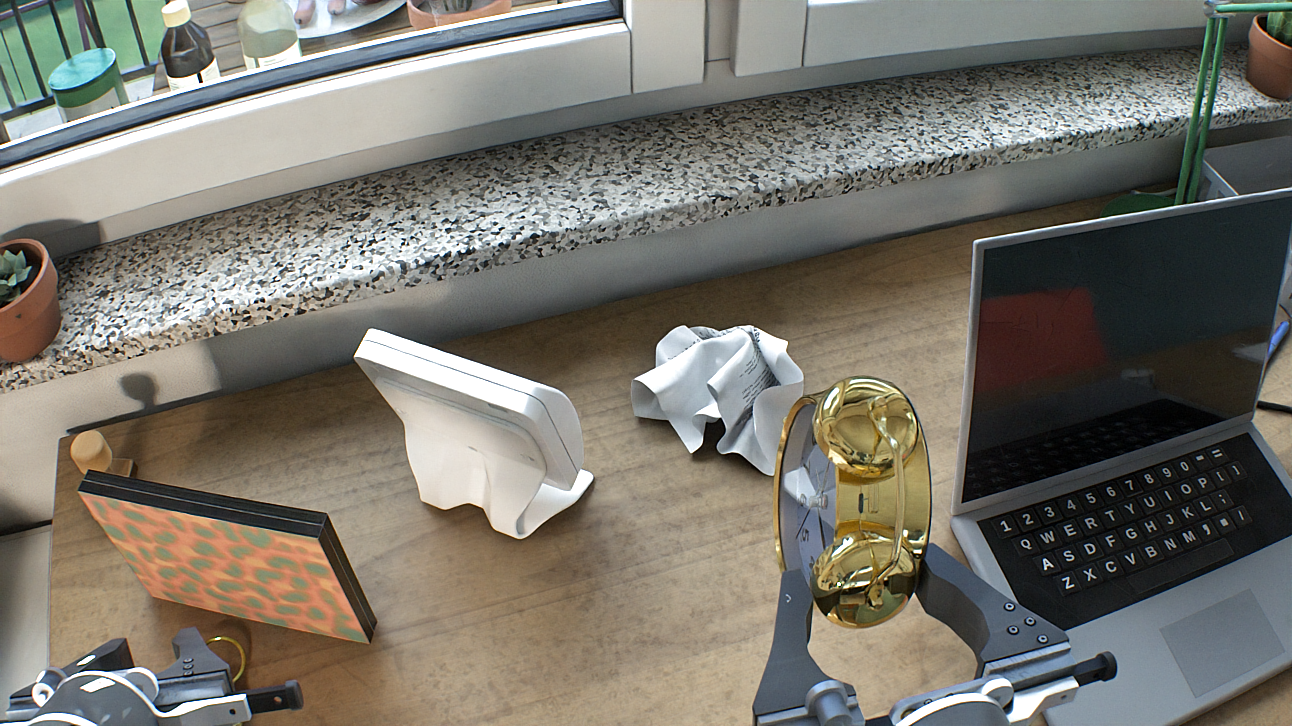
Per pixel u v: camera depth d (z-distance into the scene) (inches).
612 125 36.08
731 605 27.95
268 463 31.12
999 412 27.66
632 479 30.92
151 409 33.10
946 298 36.38
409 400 26.68
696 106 36.83
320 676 26.14
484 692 26.03
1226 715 24.77
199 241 31.97
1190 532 28.39
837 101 37.35
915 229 39.57
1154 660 25.56
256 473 30.83
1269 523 28.53
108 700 13.30
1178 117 37.87
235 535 23.50
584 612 27.78
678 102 36.44
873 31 35.71
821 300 36.24
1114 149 40.01
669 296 36.33
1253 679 24.85
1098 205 40.45
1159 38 41.51
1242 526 28.52
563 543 29.33
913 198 38.25
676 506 30.25
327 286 30.48
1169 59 41.29
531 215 32.59
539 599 28.05
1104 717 24.49
